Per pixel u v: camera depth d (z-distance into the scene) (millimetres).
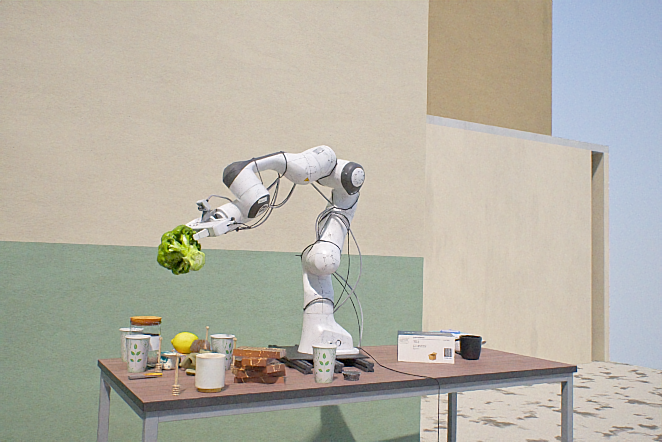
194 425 2600
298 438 2820
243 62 2790
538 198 7493
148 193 2561
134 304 2512
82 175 2444
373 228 3068
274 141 2841
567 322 7615
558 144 7705
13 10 2359
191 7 2689
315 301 2192
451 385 2025
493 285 7084
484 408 5106
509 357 2478
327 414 2895
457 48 8570
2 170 2313
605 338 7923
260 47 2833
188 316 2613
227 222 1889
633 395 5830
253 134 2794
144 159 2561
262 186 1974
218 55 2736
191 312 2619
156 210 2573
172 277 2590
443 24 8476
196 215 2652
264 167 2055
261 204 1954
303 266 2278
